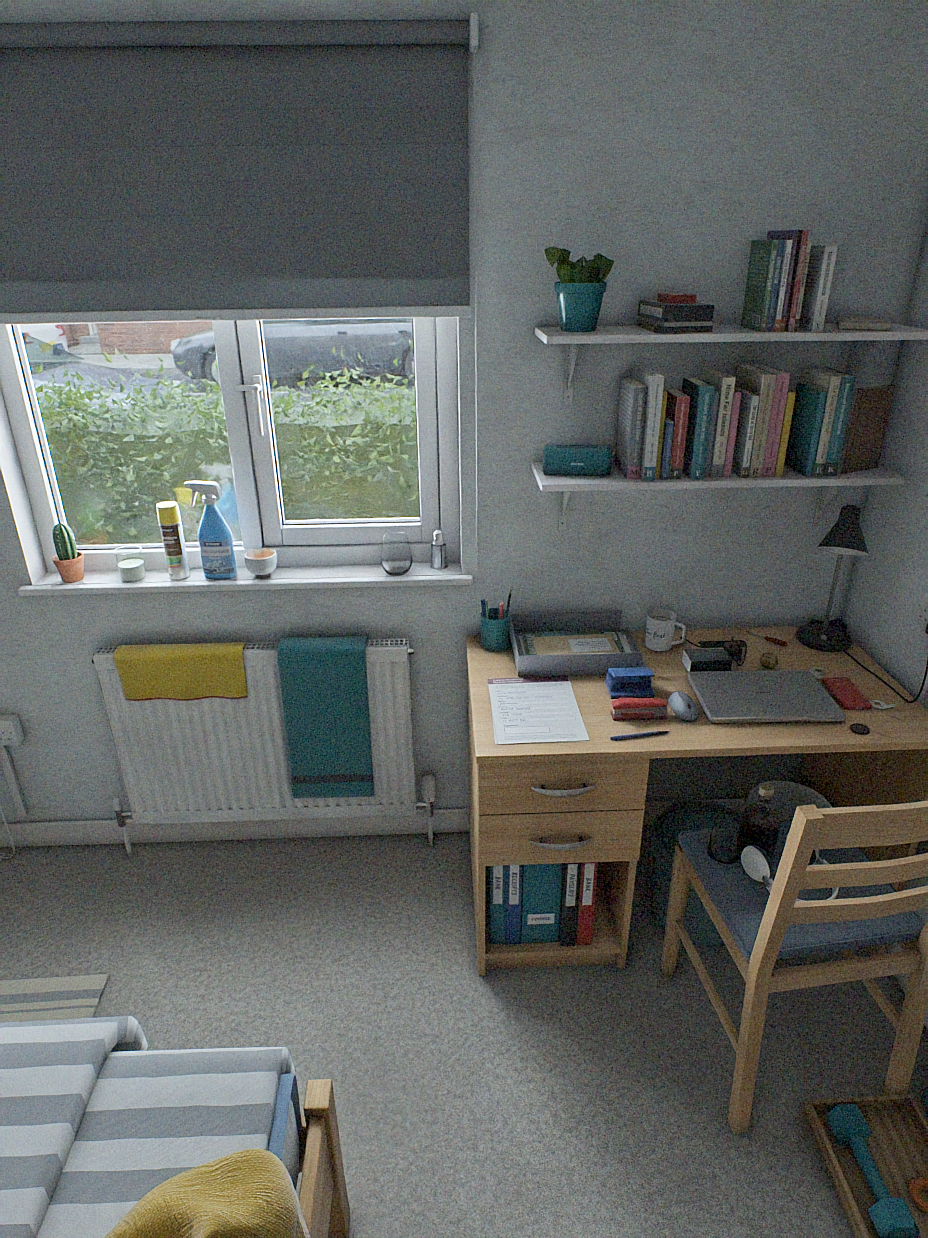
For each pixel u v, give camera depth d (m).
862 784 2.154
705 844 1.874
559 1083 1.824
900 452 2.011
